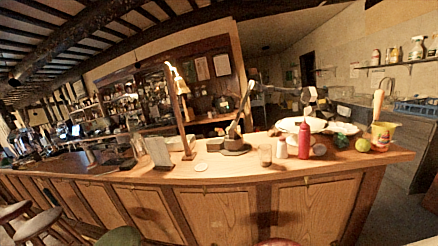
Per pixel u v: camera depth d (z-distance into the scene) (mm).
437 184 826
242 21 2189
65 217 1562
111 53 2632
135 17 1950
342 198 640
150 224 1052
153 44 2438
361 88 1994
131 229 719
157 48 2451
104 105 2926
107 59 2698
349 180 599
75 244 1303
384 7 1367
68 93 3270
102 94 2890
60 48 1758
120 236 671
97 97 2812
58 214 887
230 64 2304
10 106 4067
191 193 815
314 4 1778
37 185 1430
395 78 1424
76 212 1377
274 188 710
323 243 780
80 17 1459
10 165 1631
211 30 2188
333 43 2456
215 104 2302
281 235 814
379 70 1618
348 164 493
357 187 615
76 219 1454
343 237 729
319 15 2185
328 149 613
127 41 2480
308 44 3417
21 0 1004
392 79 1418
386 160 453
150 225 1058
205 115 2494
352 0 1698
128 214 1080
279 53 5982
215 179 637
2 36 1329
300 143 584
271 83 6521
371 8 1528
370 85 1812
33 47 1703
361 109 1561
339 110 1964
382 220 949
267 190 701
